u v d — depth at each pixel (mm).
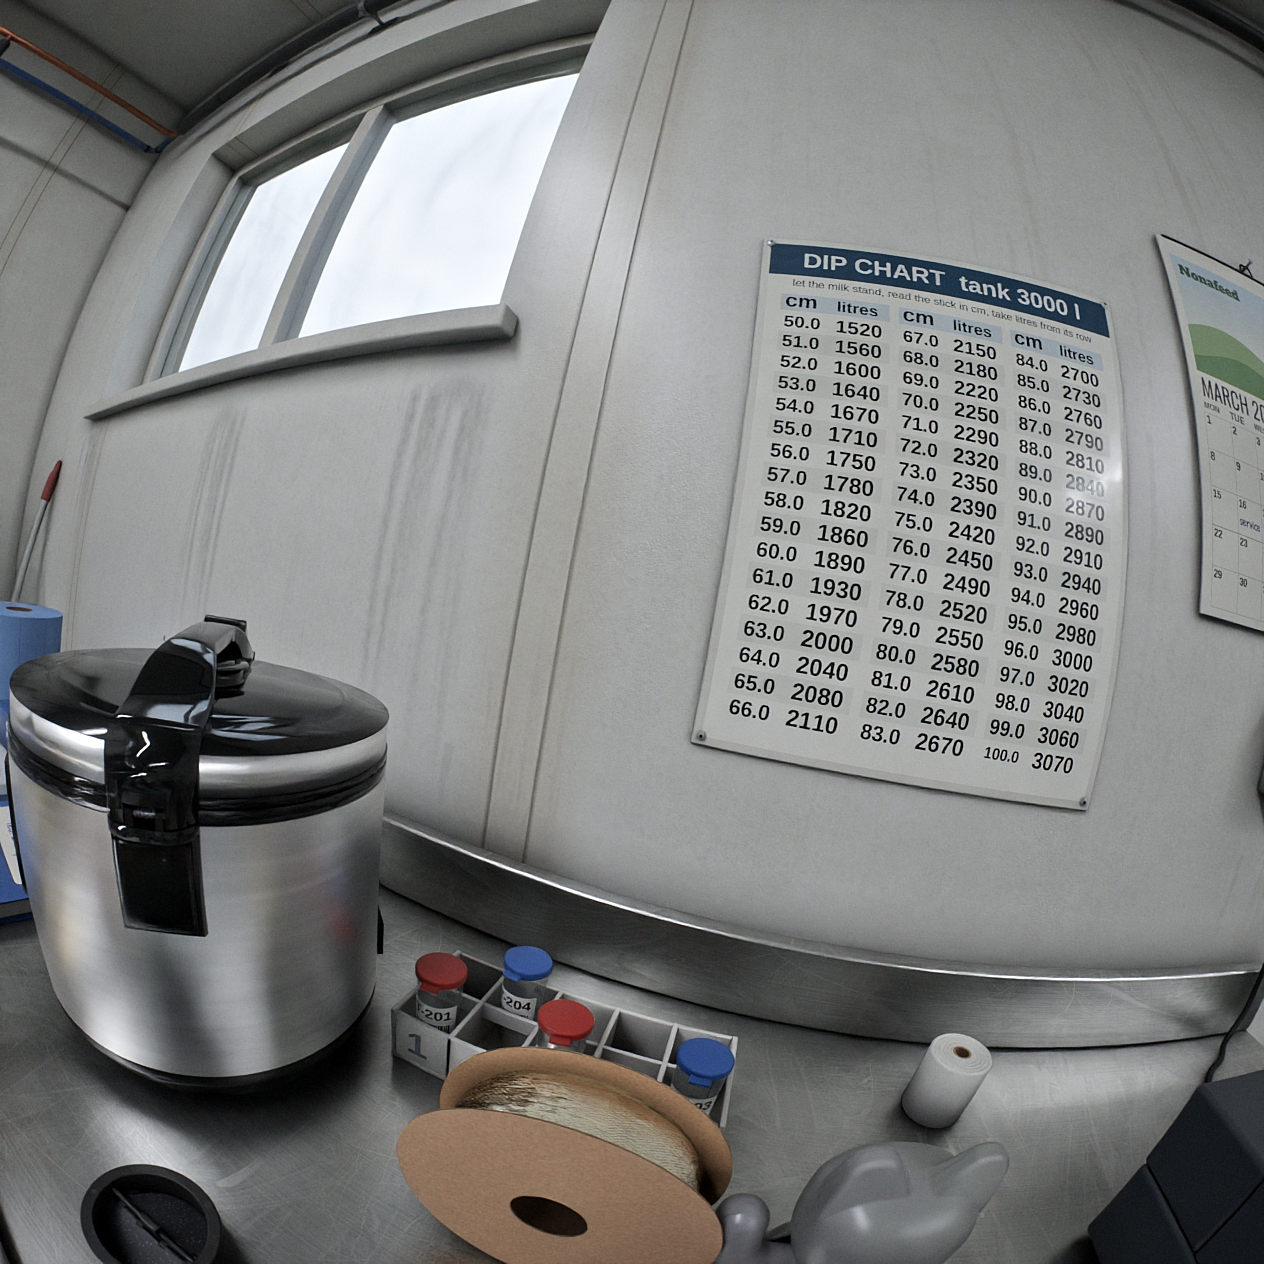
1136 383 319
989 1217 141
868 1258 87
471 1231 142
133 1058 152
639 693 453
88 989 149
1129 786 318
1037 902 338
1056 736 341
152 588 705
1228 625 287
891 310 391
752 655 421
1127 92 270
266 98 808
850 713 396
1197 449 298
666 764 443
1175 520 310
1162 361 307
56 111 596
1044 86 317
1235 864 263
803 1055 326
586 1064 172
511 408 501
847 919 390
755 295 433
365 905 274
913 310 385
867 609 395
